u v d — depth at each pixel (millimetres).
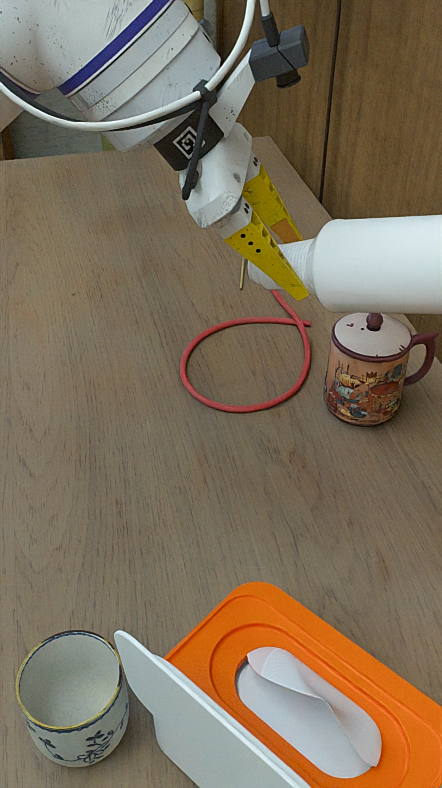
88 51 432
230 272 1044
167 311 968
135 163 1333
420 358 892
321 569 656
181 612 622
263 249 518
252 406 812
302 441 781
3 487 730
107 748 501
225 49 1822
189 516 702
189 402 829
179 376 864
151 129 463
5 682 573
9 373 868
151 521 697
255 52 460
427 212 940
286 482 736
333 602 630
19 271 1045
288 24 1343
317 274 530
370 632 608
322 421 805
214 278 1031
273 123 1526
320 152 1284
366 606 627
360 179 1132
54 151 1925
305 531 688
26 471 747
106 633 606
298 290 551
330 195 1268
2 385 851
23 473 744
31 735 497
